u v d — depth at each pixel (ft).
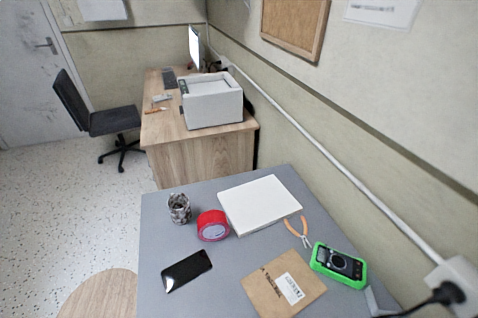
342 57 2.136
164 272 2.223
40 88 7.427
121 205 6.009
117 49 7.382
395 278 2.011
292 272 2.210
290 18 2.773
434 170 1.529
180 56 8.043
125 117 6.840
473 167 1.319
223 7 5.565
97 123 6.501
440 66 1.385
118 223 5.554
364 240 2.301
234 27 5.033
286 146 3.621
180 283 2.137
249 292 2.078
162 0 6.956
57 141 8.591
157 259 2.360
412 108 1.595
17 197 6.323
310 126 2.862
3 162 7.620
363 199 2.210
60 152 8.011
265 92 4.035
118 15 6.482
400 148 1.738
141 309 1.998
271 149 4.253
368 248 2.267
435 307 1.700
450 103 1.371
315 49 2.385
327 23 2.244
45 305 4.151
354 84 2.056
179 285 2.123
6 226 5.556
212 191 3.117
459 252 1.473
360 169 2.176
